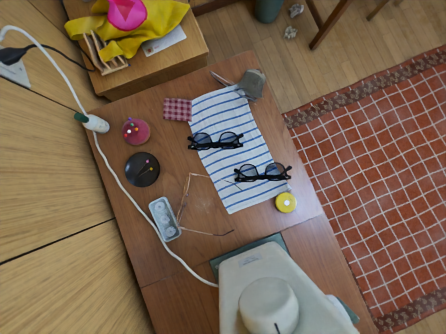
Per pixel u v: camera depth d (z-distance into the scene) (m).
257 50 1.318
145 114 0.483
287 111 1.278
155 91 0.488
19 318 0.229
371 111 1.268
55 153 0.383
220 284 0.347
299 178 0.466
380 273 1.178
